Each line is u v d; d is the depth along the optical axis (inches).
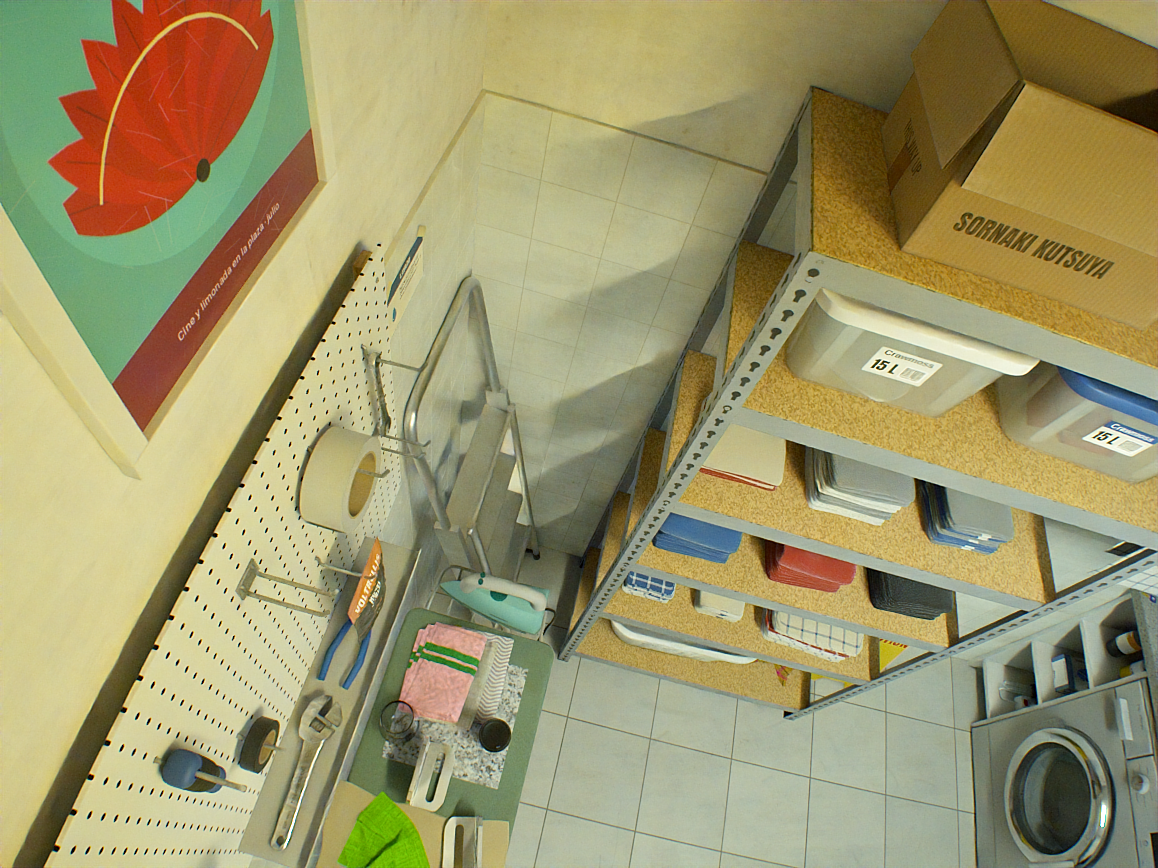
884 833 90.25
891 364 40.60
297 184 23.37
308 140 23.14
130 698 19.54
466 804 54.24
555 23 41.36
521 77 44.82
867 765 95.04
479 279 60.88
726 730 94.55
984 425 45.04
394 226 36.53
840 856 87.77
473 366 71.55
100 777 18.61
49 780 18.18
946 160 28.81
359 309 30.84
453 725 56.90
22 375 13.81
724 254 52.75
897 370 40.94
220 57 16.81
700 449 46.60
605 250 55.07
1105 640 84.96
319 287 28.92
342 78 24.92
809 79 40.73
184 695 23.19
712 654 84.48
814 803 91.05
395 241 36.83
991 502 53.99
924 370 40.37
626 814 86.51
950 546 55.23
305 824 35.06
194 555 24.22
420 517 70.79
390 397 40.97
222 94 17.44
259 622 29.01
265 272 22.28
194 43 15.62
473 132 45.78
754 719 96.04
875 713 99.44
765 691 92.97
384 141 31.24
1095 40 32.16
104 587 18.98
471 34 39.50
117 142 14.18
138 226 15.78
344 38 24.01
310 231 26.37
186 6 14.87
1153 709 70.00
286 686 35.58
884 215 34.31
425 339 50.04
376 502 45.03
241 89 18.23
